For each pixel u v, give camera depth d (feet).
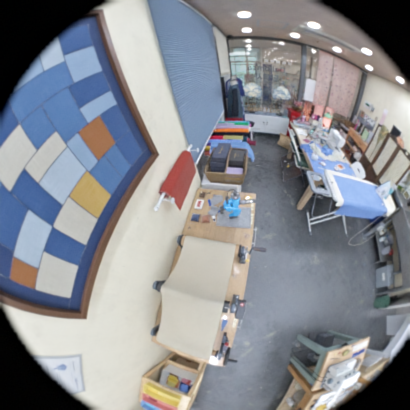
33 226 0.419
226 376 2.619
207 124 4.172
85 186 0.989
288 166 7.918
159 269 2.655
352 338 1.362
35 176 0.409
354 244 4.516
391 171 2.490
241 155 4.373
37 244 0.446
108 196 1.325
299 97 7.009
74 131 0.693
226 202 3.010
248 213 3.611
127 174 1.577
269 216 6.302
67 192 0.785
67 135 0.633
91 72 0.507
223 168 4.294
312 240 5.257
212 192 4.196
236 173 4.243
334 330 2.696
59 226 0.712
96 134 0.962
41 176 0.473
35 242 0.426
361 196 2.889
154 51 1.118
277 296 4.339
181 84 2.118
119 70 0.778
